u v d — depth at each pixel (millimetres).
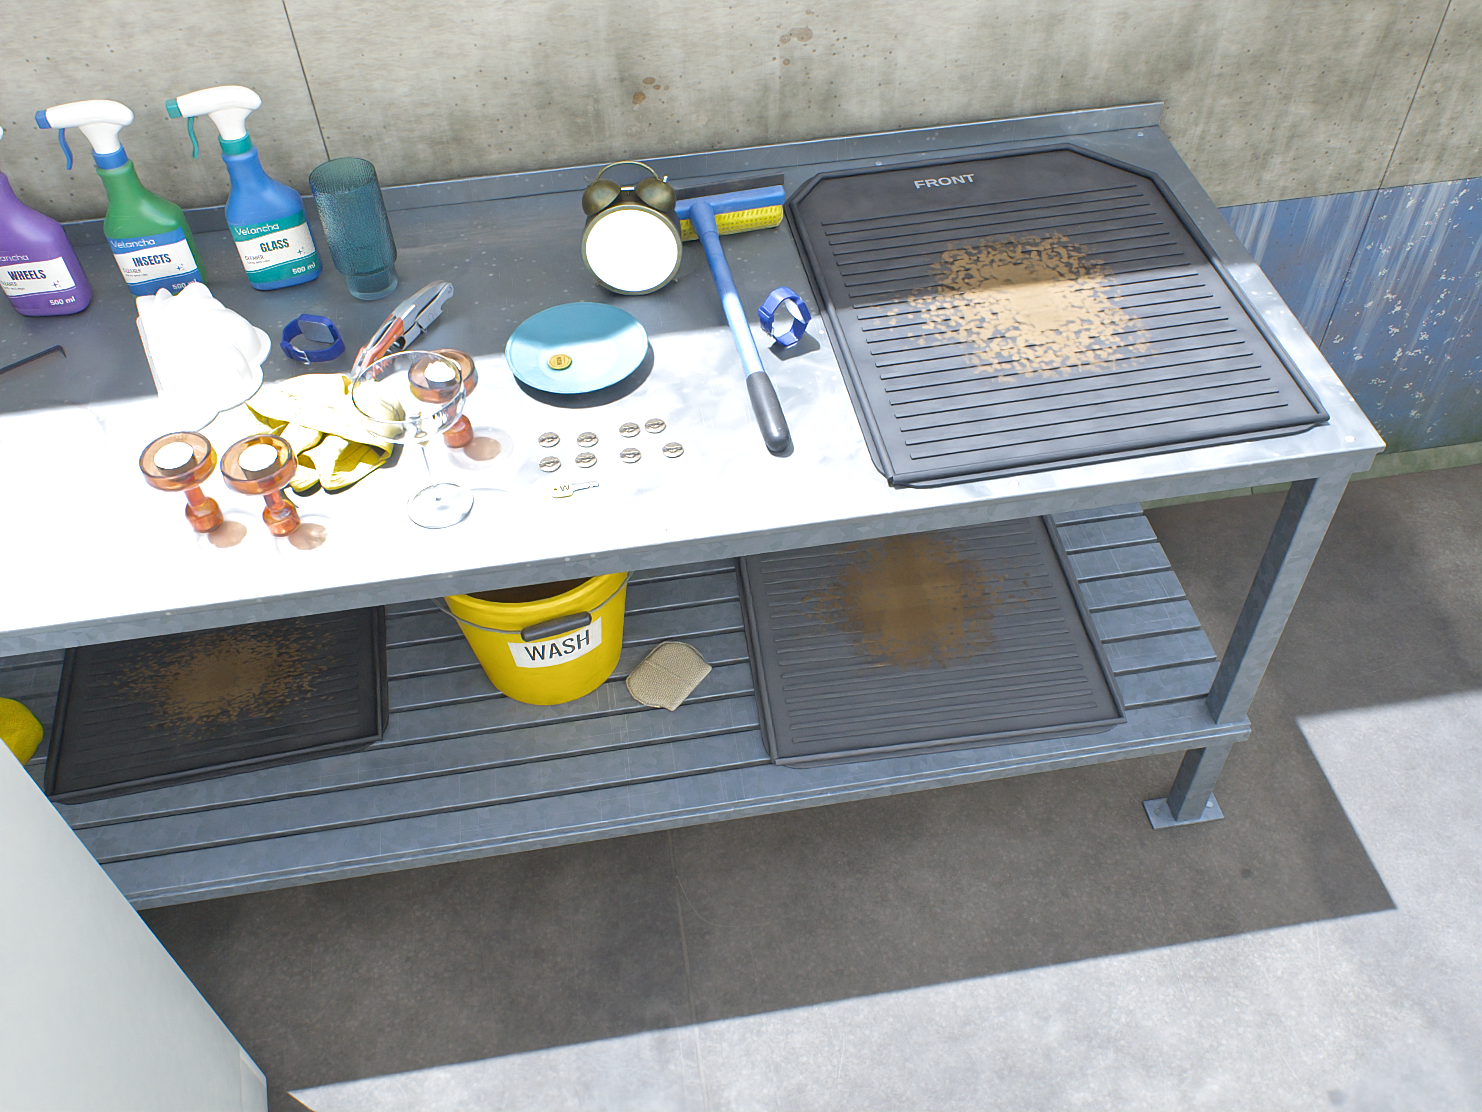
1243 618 1662
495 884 1943
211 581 1313
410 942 1885
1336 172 1958
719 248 1589
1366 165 1957
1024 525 2036
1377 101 1878
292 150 1677
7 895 1107
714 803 1726
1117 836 1966
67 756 1799
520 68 1645
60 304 1594
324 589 1304
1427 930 1853
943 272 1607
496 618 1648
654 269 1580
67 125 1454
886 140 1782
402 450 1433
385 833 1710
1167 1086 1720
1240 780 2024
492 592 1904
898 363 1496
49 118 1446
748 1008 1806
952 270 1608
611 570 1355
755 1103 1720
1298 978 1812
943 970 1834
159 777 1763
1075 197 1711
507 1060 1767
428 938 1888
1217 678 1761
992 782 2035
